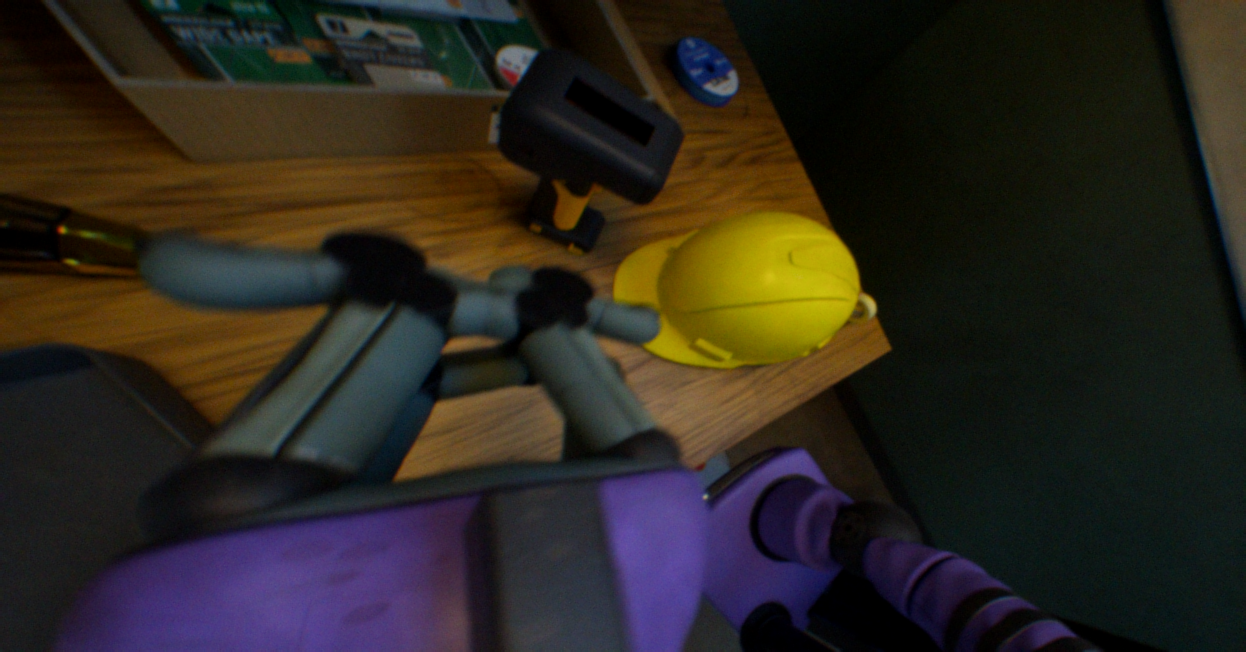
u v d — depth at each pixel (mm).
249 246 76
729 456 1468
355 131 315
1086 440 1188
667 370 480
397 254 89
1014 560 1641
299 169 321
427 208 366
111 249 244
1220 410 943
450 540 60
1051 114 865
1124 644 442
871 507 516
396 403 76
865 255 1347
